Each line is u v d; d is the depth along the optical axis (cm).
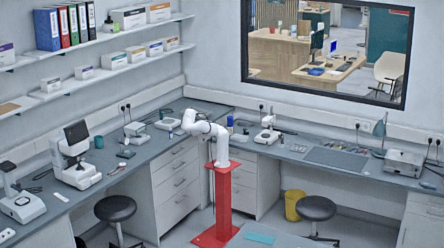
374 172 344.3
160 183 371.1
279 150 384.5
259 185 406.5
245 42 424.2
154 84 437.4
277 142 399.5
